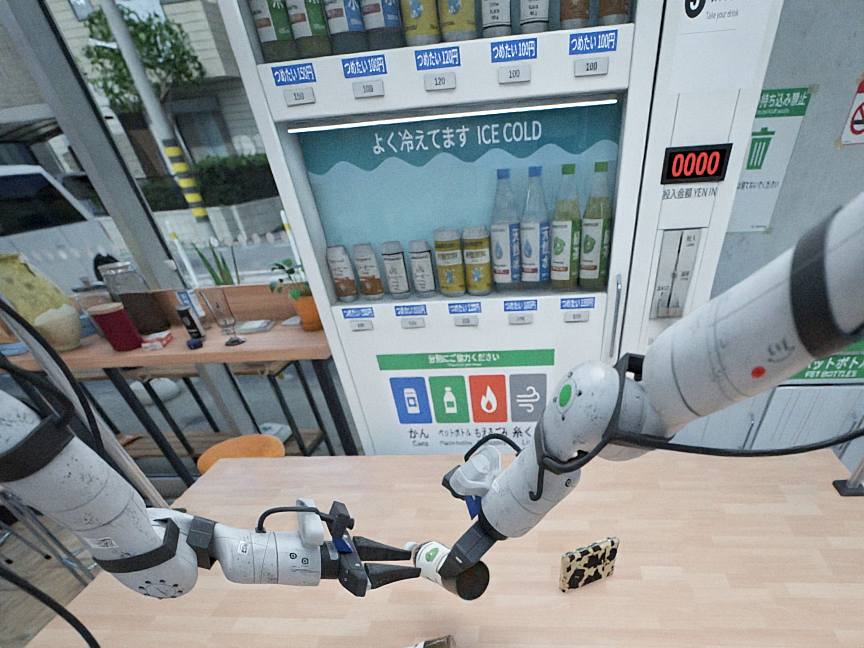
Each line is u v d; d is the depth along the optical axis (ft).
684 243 2.967
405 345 3.642
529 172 2.871
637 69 2.412
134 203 4.991
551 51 2.390
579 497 3.478
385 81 2.527
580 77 2.453
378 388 3.943
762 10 2.222
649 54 2.368
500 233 3.074
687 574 2.817
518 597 2.761
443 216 3.202
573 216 3.139
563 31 2.335
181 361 4.739
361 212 3.224
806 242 0.730
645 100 2.497
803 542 2.966
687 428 5.002
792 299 0.752
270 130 2.723
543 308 3.350
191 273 22.652
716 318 0.873
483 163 2.966
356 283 3.578
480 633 2.578
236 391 6.746
